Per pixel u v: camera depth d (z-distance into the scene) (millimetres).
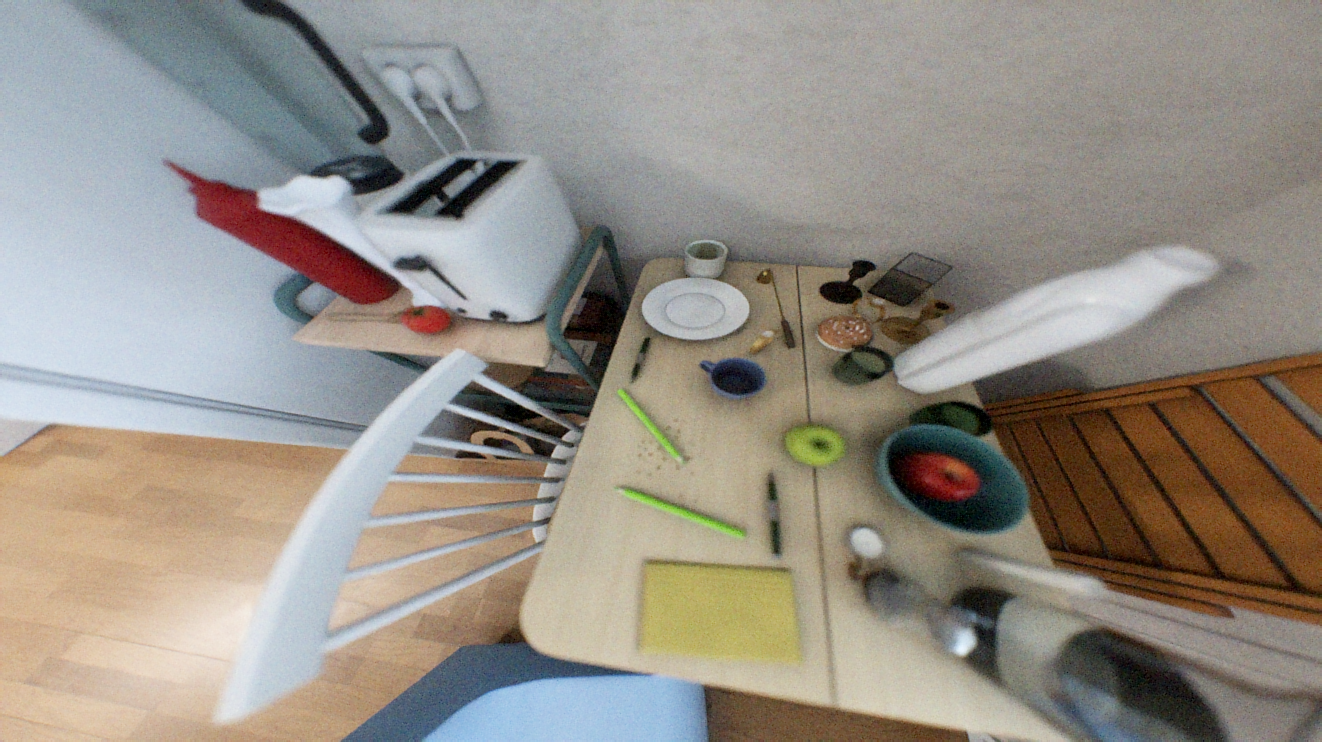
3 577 930
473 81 414
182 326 392
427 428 791
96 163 322
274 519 1010
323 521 284
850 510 377
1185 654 452
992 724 275
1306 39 302
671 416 454
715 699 759
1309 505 382
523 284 398
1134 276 245
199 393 414
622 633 316
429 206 332
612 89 409
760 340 471
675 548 358
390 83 386
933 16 316
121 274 346
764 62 365
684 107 419
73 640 843
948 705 282
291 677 240
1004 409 690
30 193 294
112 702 773
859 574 340
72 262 318
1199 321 489
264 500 1044
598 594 335
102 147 324
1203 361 479
